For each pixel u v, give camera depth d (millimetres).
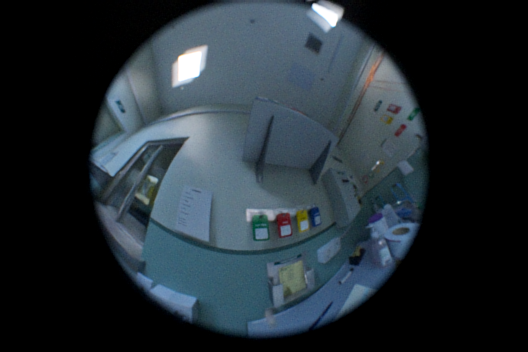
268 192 369
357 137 853
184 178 295
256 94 1339
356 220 290
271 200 347
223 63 622
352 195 332
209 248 155
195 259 98
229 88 1150
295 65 692
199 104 1251
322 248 182
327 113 1505
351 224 270
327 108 1390
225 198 307
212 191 296
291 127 313
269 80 1077
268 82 1117
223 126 659
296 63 644
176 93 742
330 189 413
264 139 354
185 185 266
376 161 439
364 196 567
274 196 362
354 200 304
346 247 153
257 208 312
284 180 431
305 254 177
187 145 428
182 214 188
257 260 166
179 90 727
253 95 1354
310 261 152
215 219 241
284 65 743
